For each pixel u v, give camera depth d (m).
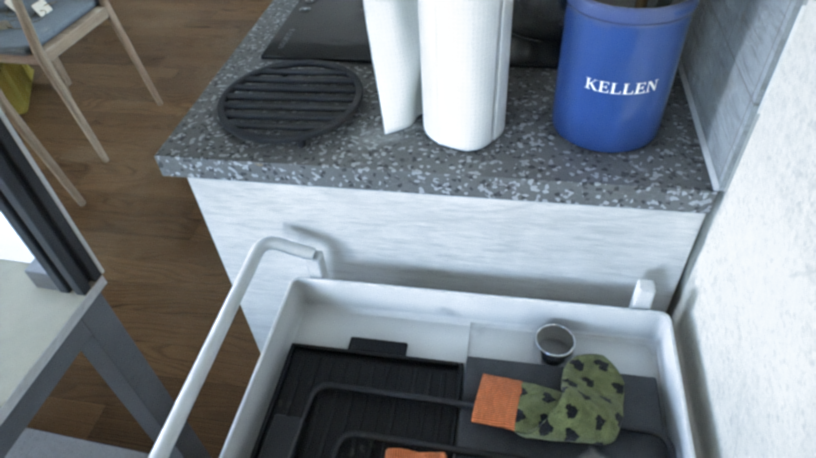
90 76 2.703
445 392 0.648
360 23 0.879
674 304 0.723
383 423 0.627
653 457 0.573
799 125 0.443
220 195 0.712
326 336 0.719
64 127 2.410
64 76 2.614
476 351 0.690
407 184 0.646
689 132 0.651
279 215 0.719
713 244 0.605
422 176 0.634
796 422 0.414
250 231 0.750
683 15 0.529
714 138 0.604
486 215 0.659
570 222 0.644
